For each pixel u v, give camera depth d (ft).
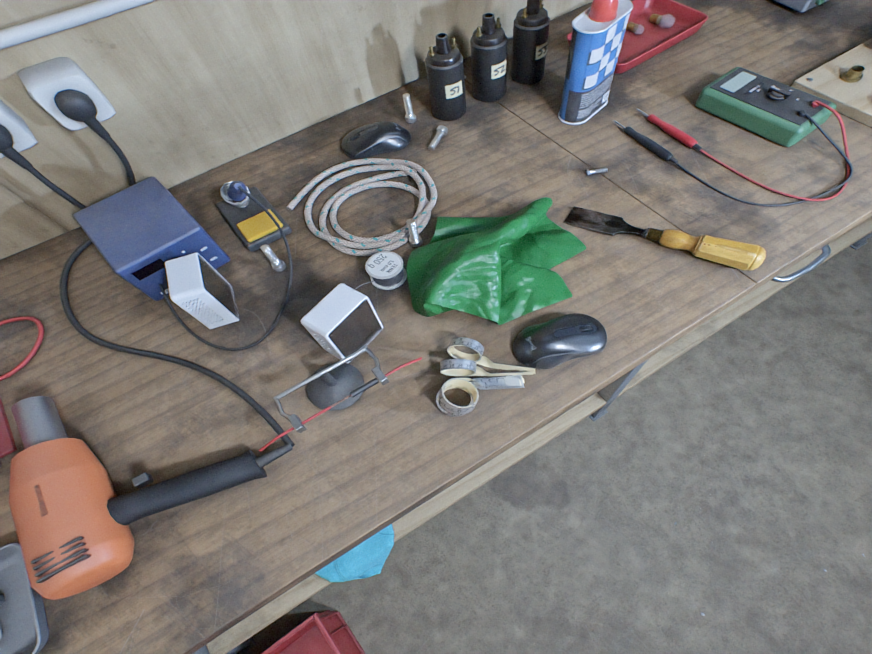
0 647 1.617
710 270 2.141
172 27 2.112
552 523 4.335
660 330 2.015
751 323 5.161
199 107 2.427
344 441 1.879
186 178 2.688
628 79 2.828
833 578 3.991
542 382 1.940
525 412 1.884
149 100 2.283
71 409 2.033
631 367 2.012
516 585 4.115
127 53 2.100
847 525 4.168
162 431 1.954
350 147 2.615
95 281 2.368
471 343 1.902
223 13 2.172
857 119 2.510
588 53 2.286
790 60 2.795
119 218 2.141
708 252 2.089
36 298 2.341
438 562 4.246
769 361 4.937
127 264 2.008
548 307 2.108
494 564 4.206
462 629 3.988
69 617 1.652
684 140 2.502
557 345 1.894
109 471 1.888
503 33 2.498
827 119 2.543
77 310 2.288
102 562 1.544
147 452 1.915
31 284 2.387
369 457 1.841
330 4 2.382
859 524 4.167
